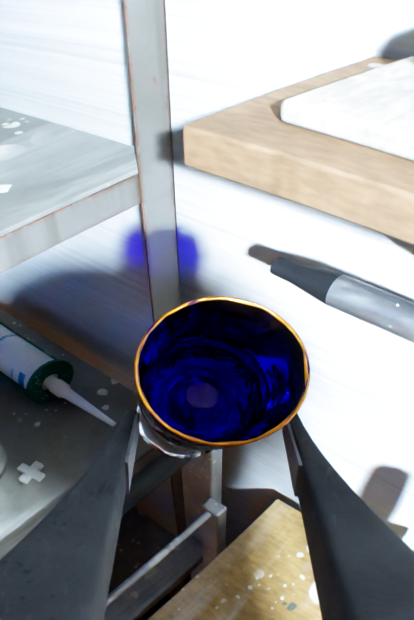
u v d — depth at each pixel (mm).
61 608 119
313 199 208
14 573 129
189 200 480
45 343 754
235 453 681
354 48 315
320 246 421
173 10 375
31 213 365
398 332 332
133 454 199
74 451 622
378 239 385
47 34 467
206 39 374
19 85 534
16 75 527
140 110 378
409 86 234
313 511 161
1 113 509
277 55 349
